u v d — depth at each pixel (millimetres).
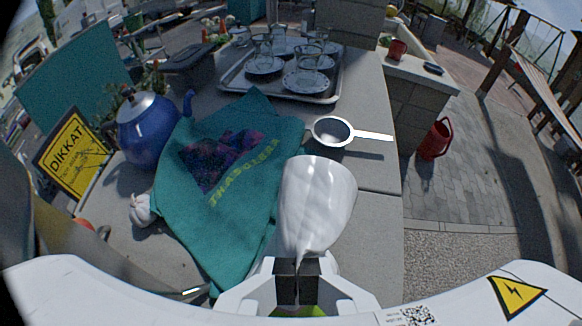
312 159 113
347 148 344
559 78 1461
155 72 654
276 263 76
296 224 94
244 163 270
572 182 1487
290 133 317
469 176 1274
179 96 399
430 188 1172
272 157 284
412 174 1228
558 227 984
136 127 207
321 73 458
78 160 537
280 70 486
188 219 228
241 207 228
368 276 217
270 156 286
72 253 51
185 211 233
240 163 269
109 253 116
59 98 583
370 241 246
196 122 349
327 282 64
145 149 225
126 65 1597
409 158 1313
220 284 168
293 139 308
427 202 1105
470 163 1364
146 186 250
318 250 85
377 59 618
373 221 265
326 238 89
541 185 1325
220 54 552
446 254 899
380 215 271
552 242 889
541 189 1287
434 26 3158
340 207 103
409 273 836
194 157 260
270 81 448
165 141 249
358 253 235
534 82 1094
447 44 4178
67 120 445
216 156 274
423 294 763
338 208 101
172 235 214
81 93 812
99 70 942
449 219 1039
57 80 513
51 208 73
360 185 300
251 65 473
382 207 280
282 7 4262
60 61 482
